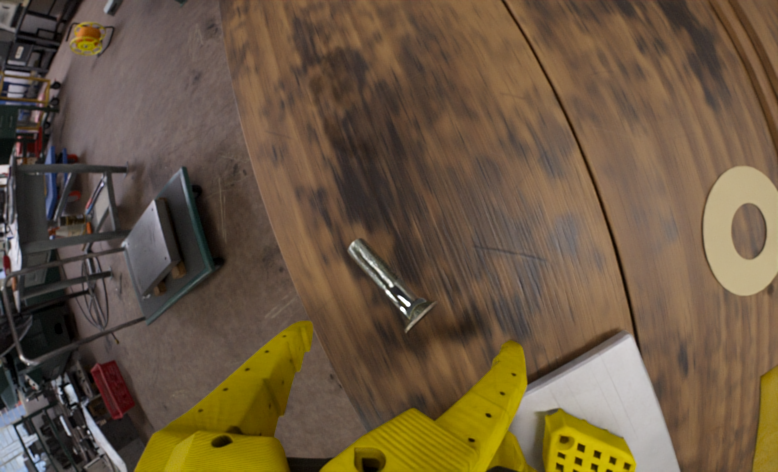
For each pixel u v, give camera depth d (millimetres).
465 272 150
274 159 150
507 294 149
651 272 135
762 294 123
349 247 145
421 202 145
